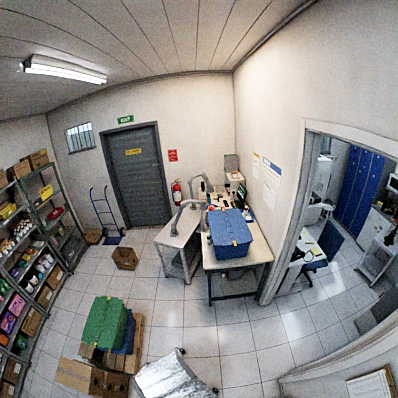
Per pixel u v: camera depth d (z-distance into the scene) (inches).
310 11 13.80
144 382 26.23
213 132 102.79
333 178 118.69
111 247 119.94
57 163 106.82
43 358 35.97
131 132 104.82
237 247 57.01
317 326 53.45
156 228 139.09
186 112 96.16
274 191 56.54
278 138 48.23
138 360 49.34
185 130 101.85
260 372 41.88
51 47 20.33
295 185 41.32
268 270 64.59
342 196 111.70
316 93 25.35
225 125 100.56
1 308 30.88
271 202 60.03
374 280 56.32
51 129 92.90
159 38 36.37
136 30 28.56
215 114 97.05
